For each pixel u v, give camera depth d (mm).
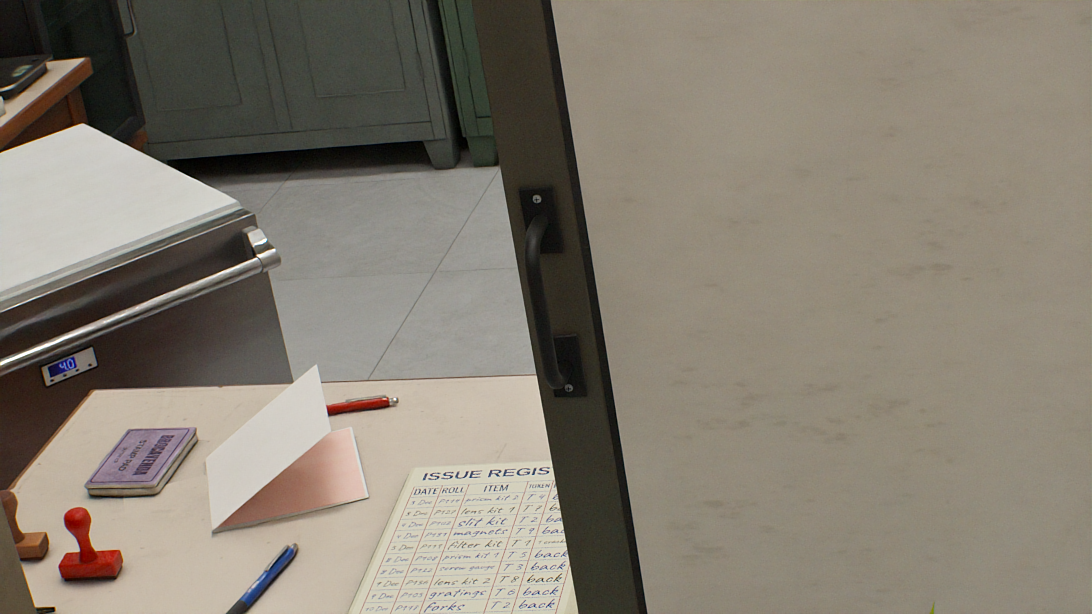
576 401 1263
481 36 1168
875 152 1150
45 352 2386
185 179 2736
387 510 1758
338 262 4693
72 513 1701
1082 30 1090
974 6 1098
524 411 1890
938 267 1173
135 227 2594
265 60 5109
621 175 1193
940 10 1104
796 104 1148
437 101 5057
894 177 1154
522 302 4320
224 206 2613
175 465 1887
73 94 3873
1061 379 1187
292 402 1851
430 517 1708
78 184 2794
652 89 1164
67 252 2550
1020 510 1233
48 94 3724
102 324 2423
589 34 1158
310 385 1852
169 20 5123
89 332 2414
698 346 1232
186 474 1879
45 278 2493
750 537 1286
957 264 1170
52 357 2469
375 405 1940
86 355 2490
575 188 1201
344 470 1834
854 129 1147
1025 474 1221
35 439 2485
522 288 1236
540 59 1166
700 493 1279
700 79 1155
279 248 4835
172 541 1765
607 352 1248
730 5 1131
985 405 1206
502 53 1170
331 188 5162
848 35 1123
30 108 3655
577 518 1303
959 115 1129
